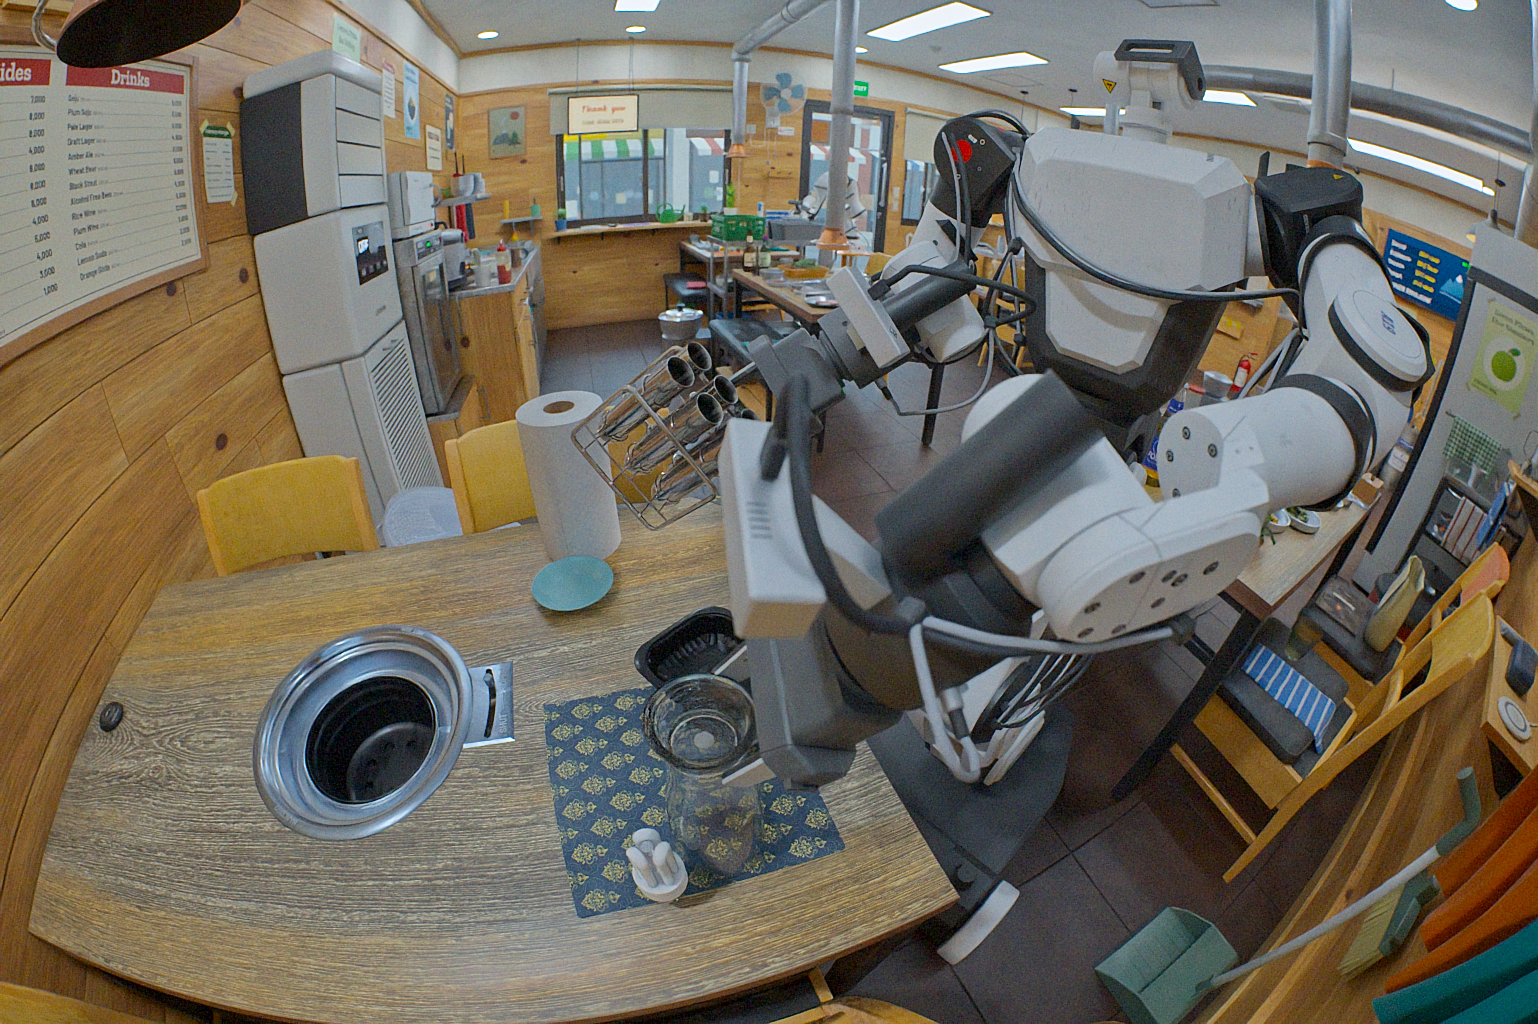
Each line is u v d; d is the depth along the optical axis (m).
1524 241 1.003
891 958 0.826
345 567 0.707
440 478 1.948
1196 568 0.182
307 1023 0.186
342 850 0.344
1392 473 2.716
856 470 2.536
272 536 0.752
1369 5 0.705
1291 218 0.325
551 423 0.660
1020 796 0.997
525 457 0.695
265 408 1.054
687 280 4.294
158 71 0.341
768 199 4.682
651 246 4.525
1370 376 0.199
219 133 0.648
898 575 0.237
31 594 0.222
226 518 0.689
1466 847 0.217
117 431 0.469
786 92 3.893
